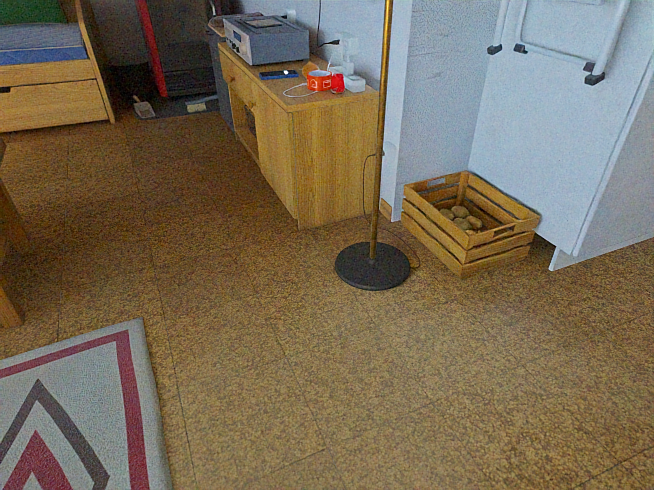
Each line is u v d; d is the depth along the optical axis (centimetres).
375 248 158.1
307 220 181.8
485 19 154.4
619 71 122.9
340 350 131.8
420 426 112.0
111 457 106.0
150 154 244.4
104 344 134.0
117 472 103.2
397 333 137.1
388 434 110.3
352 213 189.7
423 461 104.9
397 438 109.5
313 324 140.5
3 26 291.1
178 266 164.7
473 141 181.6
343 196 182.8
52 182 218.3
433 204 187.1
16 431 111.9
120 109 302.5
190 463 105.0
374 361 128.4
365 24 169.2
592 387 121.4
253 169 229.4
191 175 224.1
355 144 171.6
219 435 110.5
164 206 199.7
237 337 136.3
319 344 133.8
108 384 122.4
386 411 115.4
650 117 125.5
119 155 243.4
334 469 103.5
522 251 162.9
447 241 157.7
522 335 136.3
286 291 153.1
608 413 115.2
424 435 110.1
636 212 150.2
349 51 177.8
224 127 276.6
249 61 189.5
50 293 153.4
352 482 101.1
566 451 107.1
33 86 255.7
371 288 152.1
